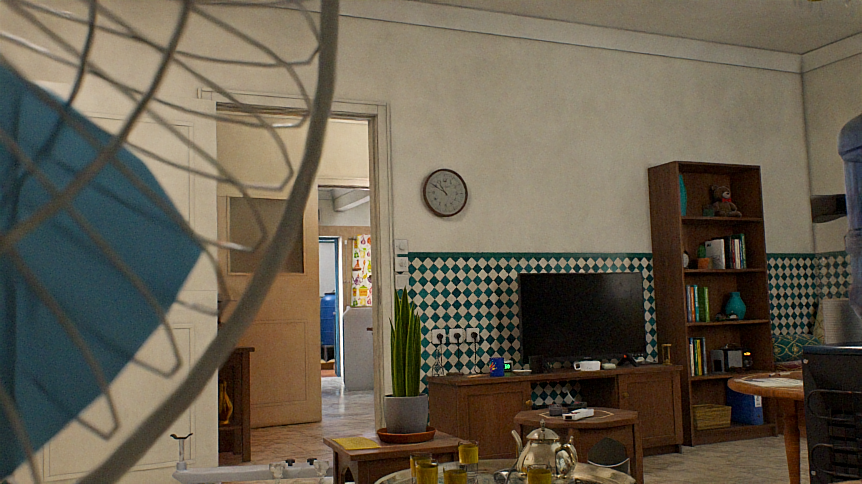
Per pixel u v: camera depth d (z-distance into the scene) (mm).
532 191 5036
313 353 6791
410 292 4642
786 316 5798
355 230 11923
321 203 11751
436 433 2776
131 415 3865
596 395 4823
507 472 2140
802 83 6079
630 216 5323
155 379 3938
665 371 4784
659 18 5144
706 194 5585
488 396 4308
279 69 4451
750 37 5564
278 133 6926
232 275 6481
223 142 6730
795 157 5982
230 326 271
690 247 5484
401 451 2453
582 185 5192
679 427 4787
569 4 4862
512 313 4899
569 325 4746
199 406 4038
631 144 5381
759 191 5433
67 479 3695
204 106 4190
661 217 5281
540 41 5164
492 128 4962
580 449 2752
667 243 5225
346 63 4614
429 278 4699
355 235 11915
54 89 3817
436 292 4708
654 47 5500
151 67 4177
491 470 2239
